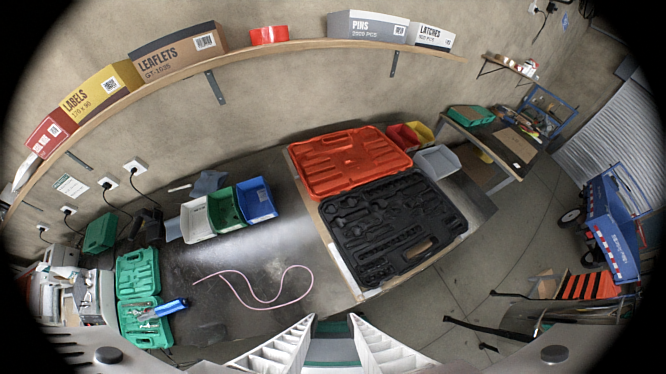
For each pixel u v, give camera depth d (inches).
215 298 13.98
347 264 15.49
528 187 60.79
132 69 6.60
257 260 17.47
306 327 2.74
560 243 38.69
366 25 10.75
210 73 14.16
